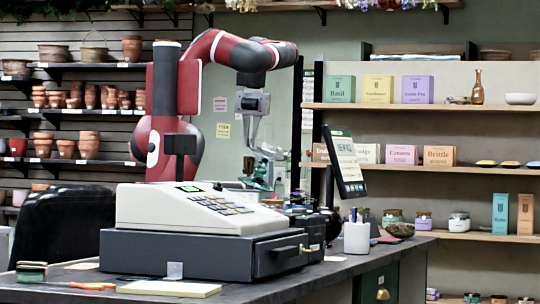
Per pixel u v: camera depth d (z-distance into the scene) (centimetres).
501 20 736.0
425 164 544.1
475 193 565.4
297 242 291.8
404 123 578.6
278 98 790.4
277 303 254.6
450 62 570.5
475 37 741.9
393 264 370.1
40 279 254.8
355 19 771.1
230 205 285.2
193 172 325.0
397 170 579.7
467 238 529.8
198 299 236.1
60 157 827.4
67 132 847.9
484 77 564.3
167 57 323.3
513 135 559.0
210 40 356.0
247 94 398.8
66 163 848.0
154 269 273.2
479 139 564.9
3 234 494.4
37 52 857.8
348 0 706.3
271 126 792.1
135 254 275.1
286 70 788.5
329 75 565.8
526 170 520.5
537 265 554.3
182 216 272.9
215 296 241.6
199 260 269.0
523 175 557.1
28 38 860.8
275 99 791.2
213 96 808.0
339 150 410.7
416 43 755.9
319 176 594.0
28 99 860.4
